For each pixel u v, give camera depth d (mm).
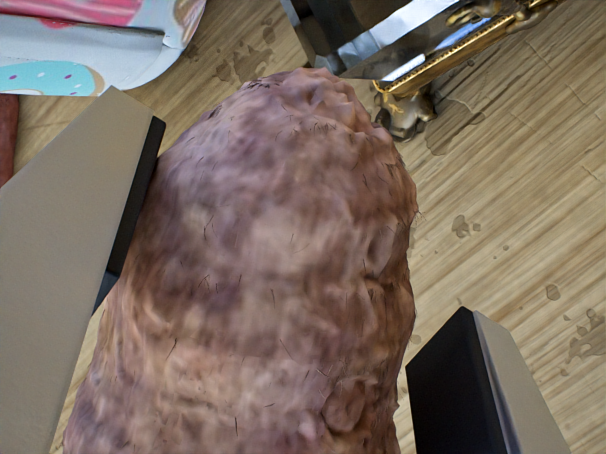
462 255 272
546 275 261
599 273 255
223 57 302
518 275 265
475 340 118
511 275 266
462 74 266
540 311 263
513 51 259
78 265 77
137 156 99
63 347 68
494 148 264
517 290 265
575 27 251
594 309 256
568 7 251
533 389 115
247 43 297
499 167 264
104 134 99
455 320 122
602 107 250
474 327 120
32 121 341
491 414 106
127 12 269
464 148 268
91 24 259
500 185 265
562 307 260
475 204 268
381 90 255
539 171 259
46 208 81
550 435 107
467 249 271
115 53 271
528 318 265
